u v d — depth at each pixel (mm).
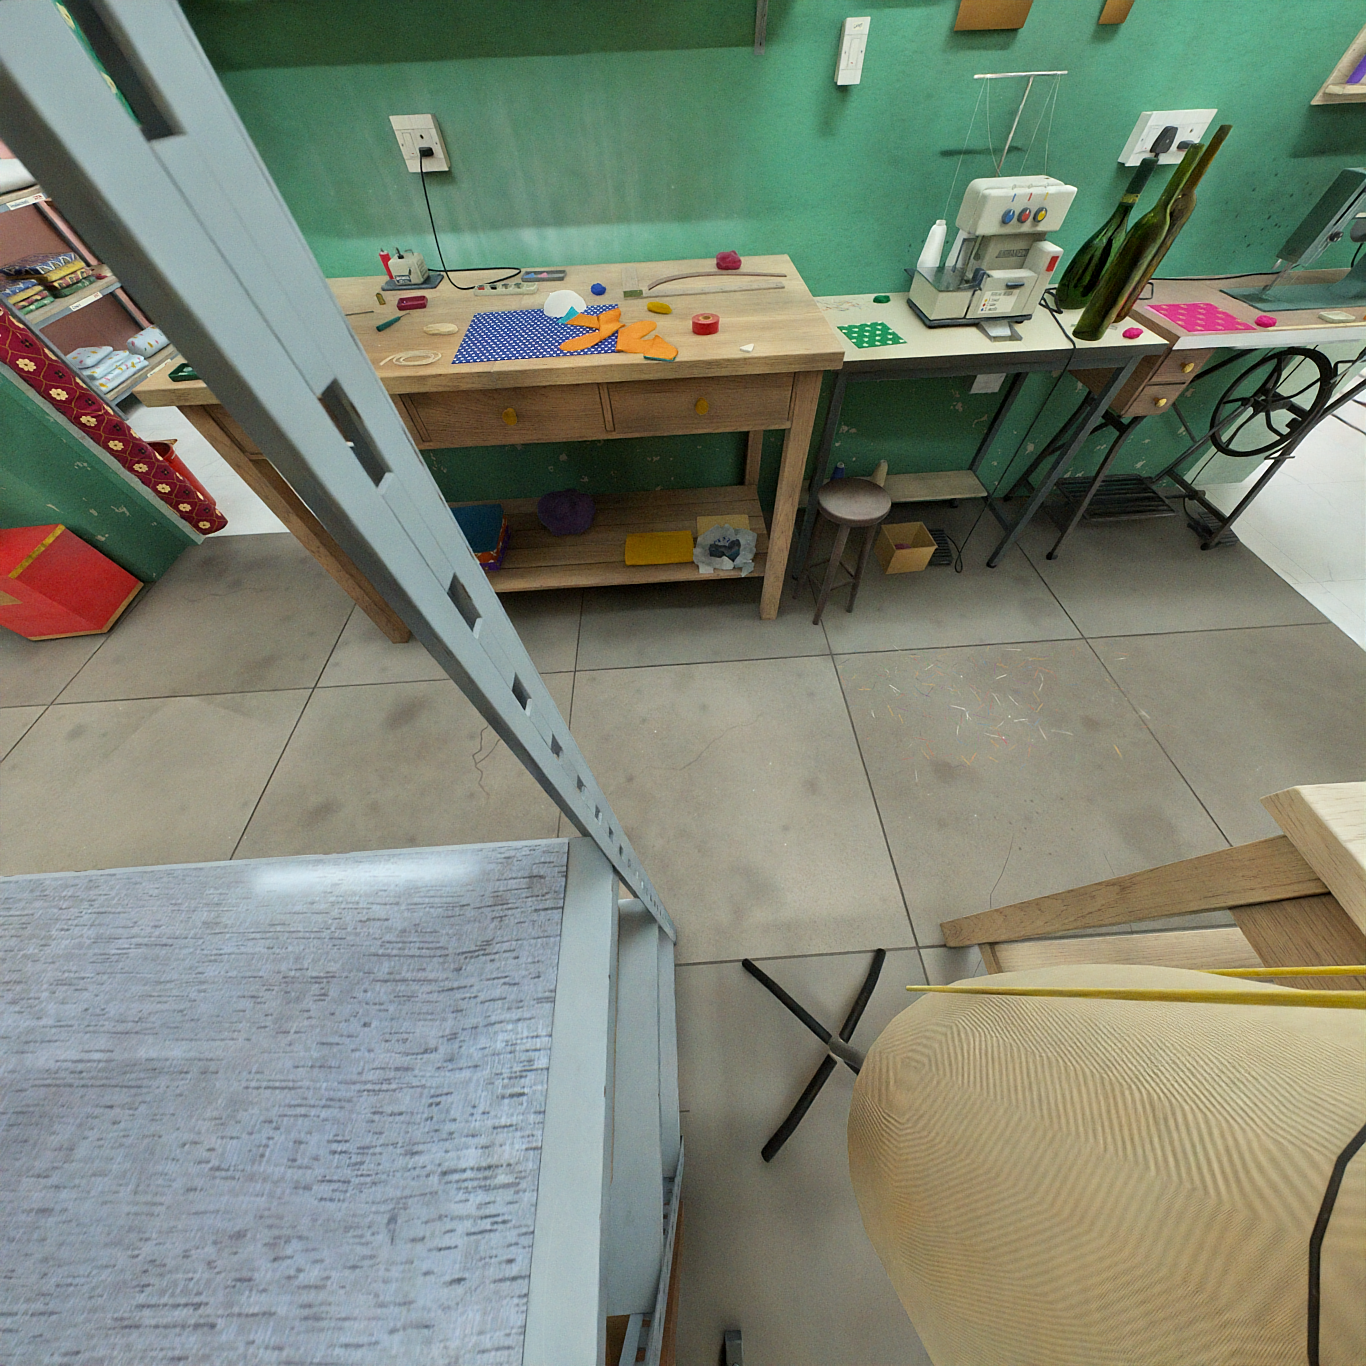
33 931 353
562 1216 264
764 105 1094
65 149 50
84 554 1672
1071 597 1701
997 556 1752
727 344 972
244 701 1532
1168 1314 136
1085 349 1153
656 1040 601
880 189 1223
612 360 942
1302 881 436
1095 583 1738
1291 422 1483
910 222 1281
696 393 1020
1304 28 1049
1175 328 1200
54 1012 323
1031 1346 165
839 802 1286
